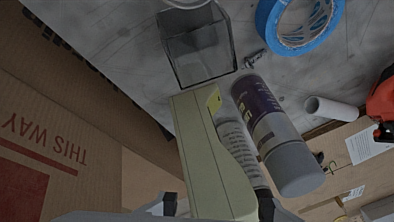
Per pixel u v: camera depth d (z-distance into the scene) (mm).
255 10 338
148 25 318
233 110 479
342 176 816
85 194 309
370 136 649
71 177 304
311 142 596
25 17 397
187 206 2872
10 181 237
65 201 279
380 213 1084
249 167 418
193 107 385
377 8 383
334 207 1067
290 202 883
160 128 640
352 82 503
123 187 554
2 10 359
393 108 468
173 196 185
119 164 401
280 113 351
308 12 360
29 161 264
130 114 538
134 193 585
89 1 282
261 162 612
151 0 297
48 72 378
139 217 142
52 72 386
